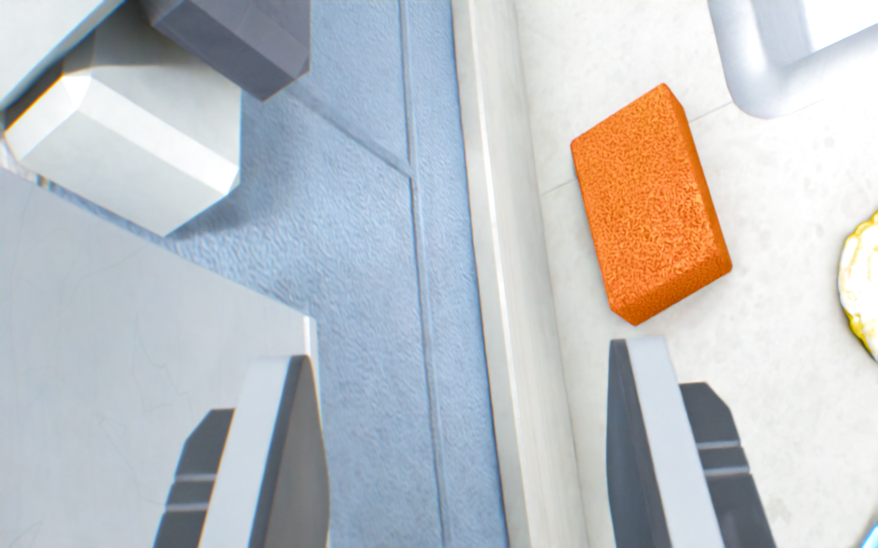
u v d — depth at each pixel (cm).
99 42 22.3
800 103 50.5
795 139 50.3
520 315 48.6
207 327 15.1
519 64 57.9
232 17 22.7
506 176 51.6
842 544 44.1
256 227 33.3
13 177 11.8
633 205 49.4
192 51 22.9
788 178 49.8
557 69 57.4
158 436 13.4
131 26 23.7
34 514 10.8
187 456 9.3
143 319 13.7
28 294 11.6
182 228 29.5
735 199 50.7
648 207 49.0
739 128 51.7
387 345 39.6
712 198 51.2
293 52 24.7
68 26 19.4
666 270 47.7
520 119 55.7
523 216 52.4
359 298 38.5
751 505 9.8
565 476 48.3
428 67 50.1
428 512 39.0
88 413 12.2
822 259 48.0
